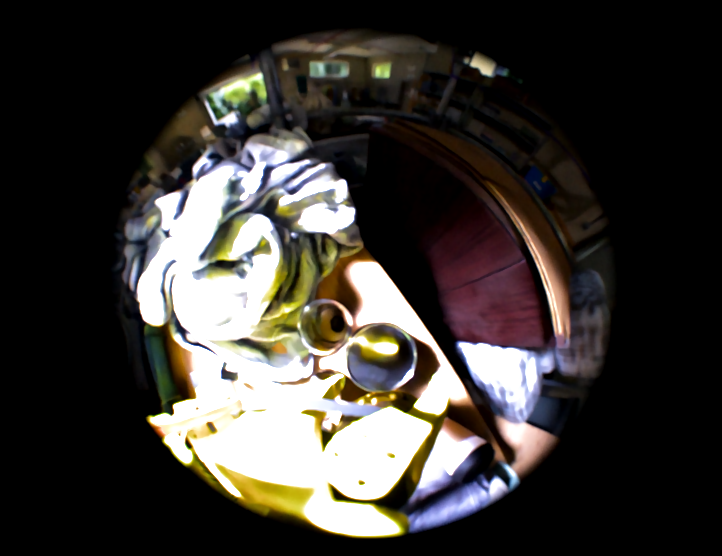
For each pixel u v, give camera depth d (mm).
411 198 342
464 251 291
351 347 122
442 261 384
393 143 247
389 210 463
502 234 179
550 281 92
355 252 205
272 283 109
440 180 231
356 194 1308
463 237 272
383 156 307
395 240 552
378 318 180
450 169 198
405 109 2566
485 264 251
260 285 103
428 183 263
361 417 99
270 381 134
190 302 73
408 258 545
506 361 265
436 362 165
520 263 165
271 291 110
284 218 153
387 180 368
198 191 63
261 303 102
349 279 194
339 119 544
